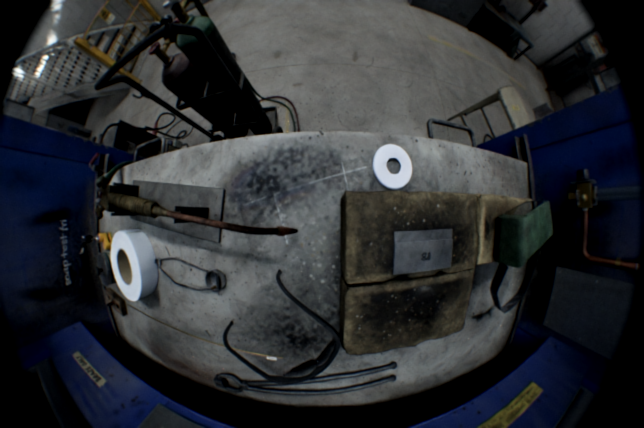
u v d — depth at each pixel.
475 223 0.217
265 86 1.194
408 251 0.212
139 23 0.915
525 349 0.196
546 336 0.141
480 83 1.126
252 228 0.201
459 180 0.274
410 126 1.165
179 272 0.292
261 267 0.286
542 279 0.207
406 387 0.280
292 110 1.190
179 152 0.289
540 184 0.230
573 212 0.123
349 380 0.284
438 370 0.278
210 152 0.287
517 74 1.082
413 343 0.217
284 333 0.286
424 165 0.276
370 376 0.283
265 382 0.277
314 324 0.284
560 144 0.142
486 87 1.123
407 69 1.157
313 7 1.172
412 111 1.162
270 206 0.284
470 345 0.275
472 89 1.133
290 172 0.283
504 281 0.270
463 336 0.275
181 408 0.145
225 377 0.276
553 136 0.158
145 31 1.064
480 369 0.273
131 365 0.313
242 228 0.197
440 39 1.134
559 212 0.168
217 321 0.290
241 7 1.194
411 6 1.135
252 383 0.278
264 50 1.191
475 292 0.274
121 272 0.250
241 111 0.771
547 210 0.137
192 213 0.235
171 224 0.283
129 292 0.243
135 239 0.256
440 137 1.157
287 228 0.246
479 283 0.274
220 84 0.544
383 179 0.272
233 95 0.637
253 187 0.285
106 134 0.442
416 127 1.163
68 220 0.187
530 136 0.238
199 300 0.291
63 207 0.167
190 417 0.136
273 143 0.283
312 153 0.282
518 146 0.283
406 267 0.212
